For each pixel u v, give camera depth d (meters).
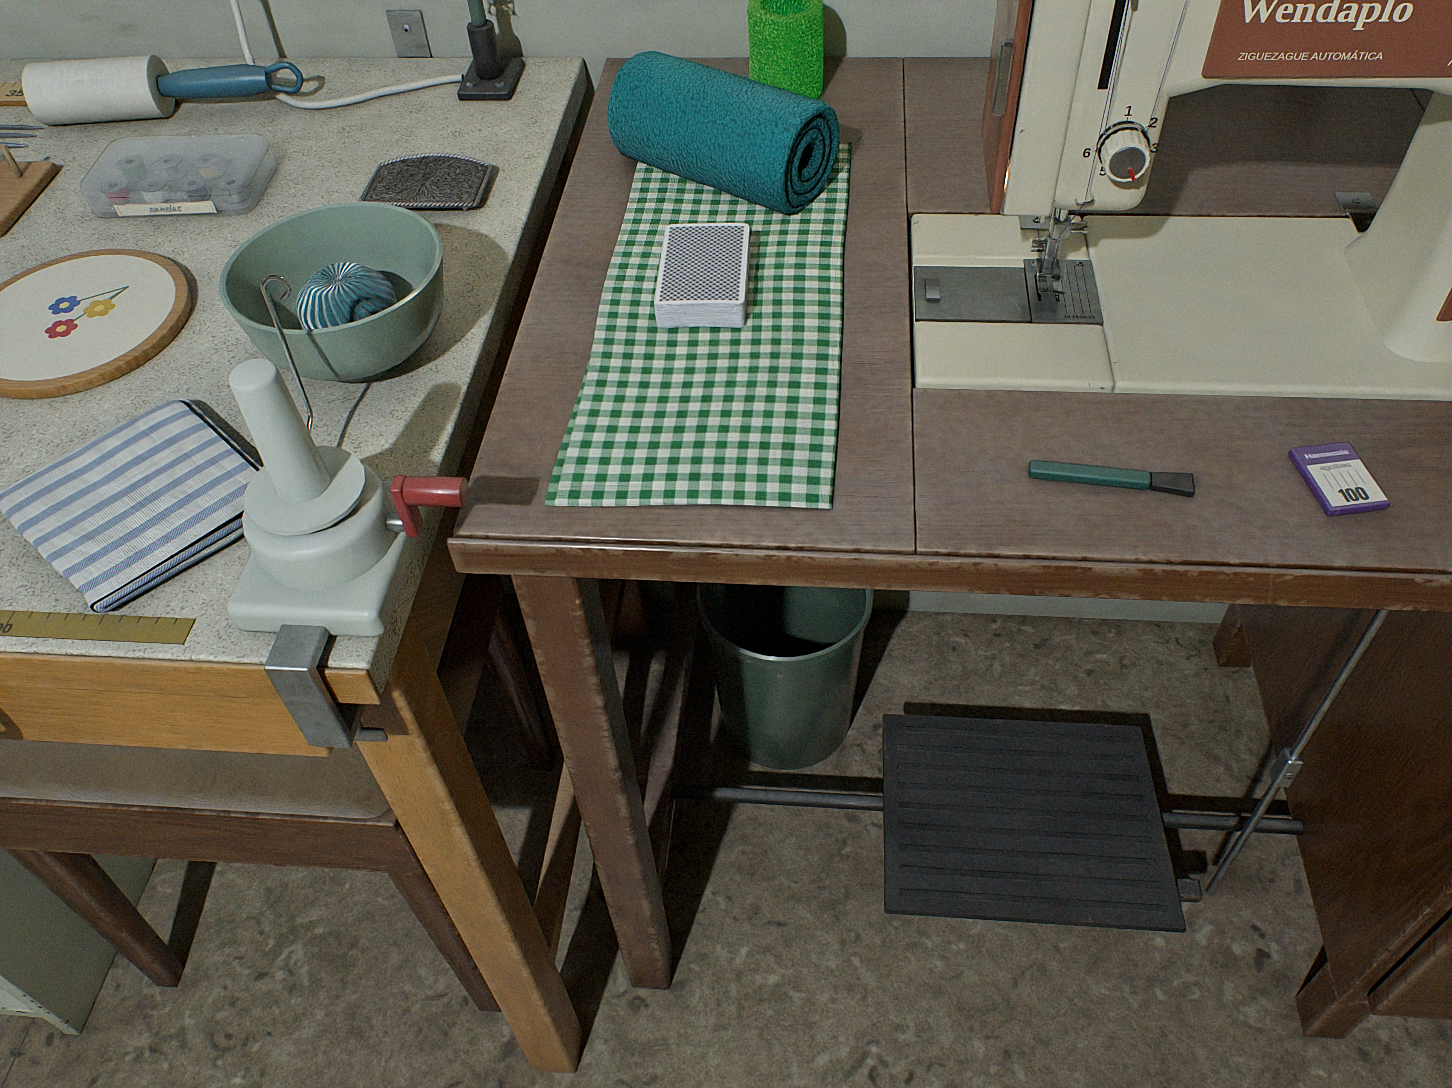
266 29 1.005
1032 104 0.604
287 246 0.730
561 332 0.746
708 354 0.722
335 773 0.872
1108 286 0.745
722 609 1.354
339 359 0.668
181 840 0.956
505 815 1.363
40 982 1.149
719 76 0.814
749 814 1.349
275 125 0.940
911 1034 1.178
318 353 0.662
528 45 0.995
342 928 1.280
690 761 1.399
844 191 0.836
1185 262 0.758
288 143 0.920
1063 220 0.701
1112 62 0.583
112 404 0.719
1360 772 1.055
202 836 0.947
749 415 0.683
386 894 1.304
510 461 0.669
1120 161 0.601
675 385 0.704
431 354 0.737
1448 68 0.568
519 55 1.002
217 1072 1.184
